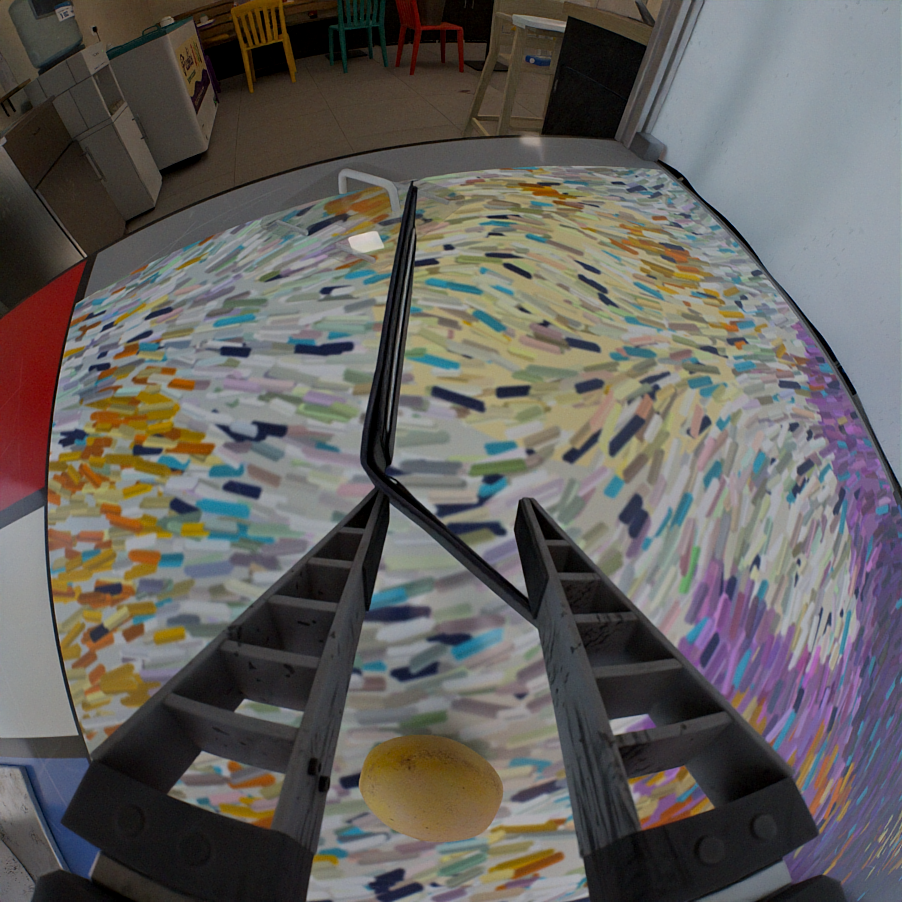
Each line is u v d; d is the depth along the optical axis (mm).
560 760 187
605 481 255
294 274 309
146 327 284
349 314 294
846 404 309
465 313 300
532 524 106
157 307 293
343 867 150
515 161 408
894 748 159
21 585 189
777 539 245
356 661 205
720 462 267
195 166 1583
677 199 415
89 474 230
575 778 50
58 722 155
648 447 267
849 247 257
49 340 278
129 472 234
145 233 340
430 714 196
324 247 324
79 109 728
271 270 311
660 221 384
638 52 494
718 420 281
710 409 284
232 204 355
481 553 233
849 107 161
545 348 292
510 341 292
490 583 124
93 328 283
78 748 151
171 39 873
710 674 207
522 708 199
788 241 331
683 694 57
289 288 303
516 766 185
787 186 299
